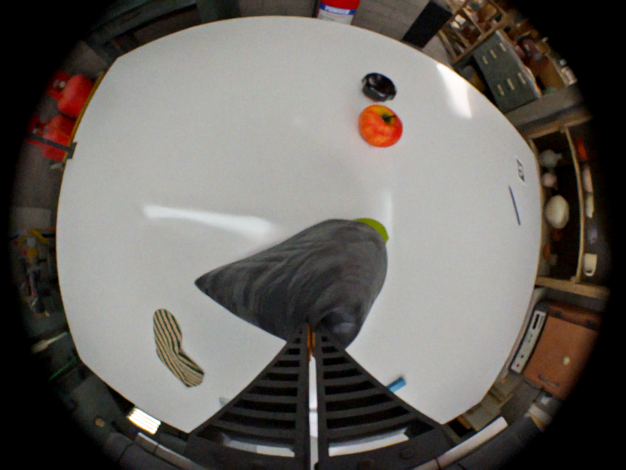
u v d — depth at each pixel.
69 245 0.232
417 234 0.332
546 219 0.560
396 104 0.324
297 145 0.307
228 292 0.173
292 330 0.121
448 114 0.341
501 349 0.404
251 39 0.287
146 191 0.278
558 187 0.543
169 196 0.285
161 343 0.281
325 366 0.074
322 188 0.312
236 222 0.299
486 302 0.366
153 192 0.280
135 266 0.277
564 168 0.433
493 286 0.368
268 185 0.303
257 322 0.146
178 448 0.394
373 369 0.331
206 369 0.295
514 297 0.393
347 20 0.429
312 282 0.133
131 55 0.226
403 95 0.326
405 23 0.418
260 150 0.300
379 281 0.186
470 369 0.377
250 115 0.297
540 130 0.427
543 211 0.575
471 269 0.352
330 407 0.056
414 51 0.332
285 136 0.304
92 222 0.254
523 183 0.391
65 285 0.222
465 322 0.357
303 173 0.309
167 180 0.283
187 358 0.283
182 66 0.271
